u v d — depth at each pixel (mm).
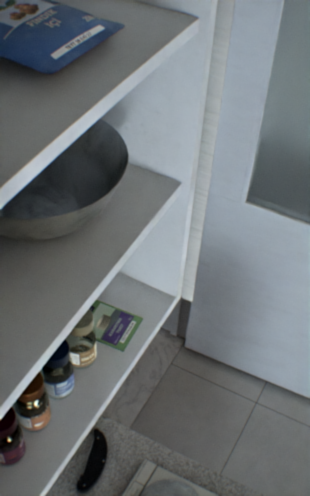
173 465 1392
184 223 897
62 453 805
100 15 673
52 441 817
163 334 2771
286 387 2576
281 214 2021
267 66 1706
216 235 2212
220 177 2039
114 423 1463
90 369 903
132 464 1389
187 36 669
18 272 719
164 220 913
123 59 602
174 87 759
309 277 2133
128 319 967
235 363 2630
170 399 2539
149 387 2572
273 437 2430
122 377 897
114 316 970
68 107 536
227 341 2560
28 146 494
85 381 887
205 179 851
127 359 918
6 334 656
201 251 2298
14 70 579
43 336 657
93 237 766
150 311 985
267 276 2223
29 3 604
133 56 607
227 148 1953
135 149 854
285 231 2056
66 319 674
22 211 785
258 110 1810
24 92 551
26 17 583
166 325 2773
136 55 609
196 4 673
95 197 783
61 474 1362
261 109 1803
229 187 2048
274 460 2357
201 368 2656
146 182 846
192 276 987
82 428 833
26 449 806
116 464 1387
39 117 523
